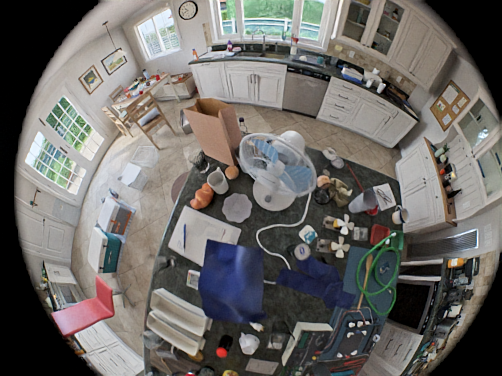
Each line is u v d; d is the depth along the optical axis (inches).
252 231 24.49
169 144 77.62
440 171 33.05
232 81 71.53
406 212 22.35
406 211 22.30
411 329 15.74
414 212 47.28
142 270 49.25
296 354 12.88
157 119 62.89
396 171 70.65
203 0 29.48
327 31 41.90
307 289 20.40
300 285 20.74
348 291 19.64
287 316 18.57
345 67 50.80
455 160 27.13
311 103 72.58
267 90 72.95
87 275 39.30
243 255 19.51
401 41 20.36
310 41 53.34
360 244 23.12
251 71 63.01
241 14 42.81
